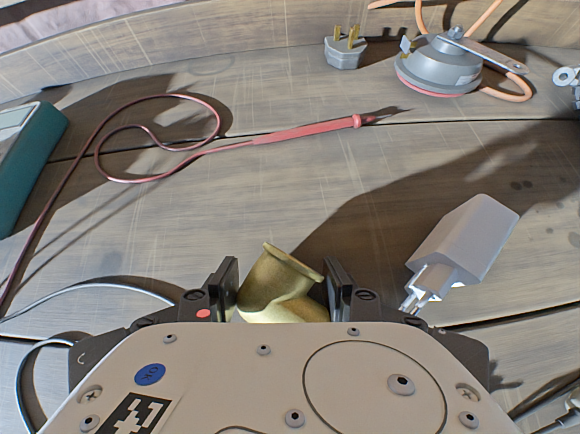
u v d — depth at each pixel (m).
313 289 0.153
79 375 0.058
